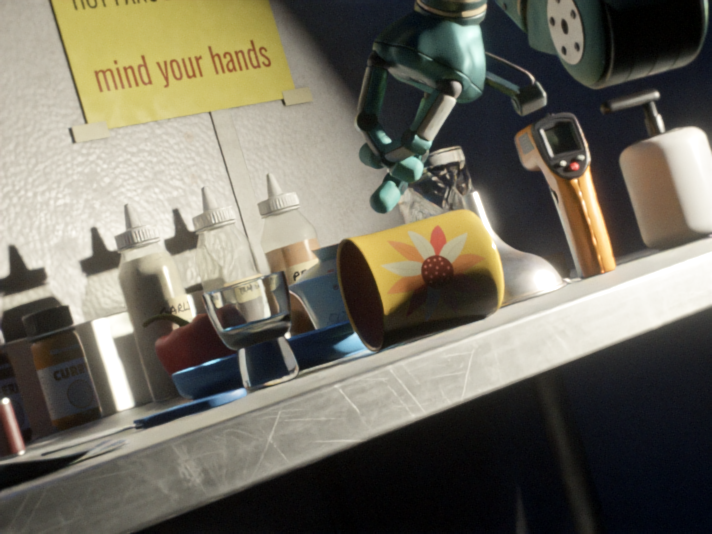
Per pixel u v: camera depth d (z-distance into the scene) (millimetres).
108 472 792
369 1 1988
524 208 2096
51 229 1616
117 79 1705
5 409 1214
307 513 1754
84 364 1477
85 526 777
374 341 1168
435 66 1278
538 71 2175
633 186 1522
